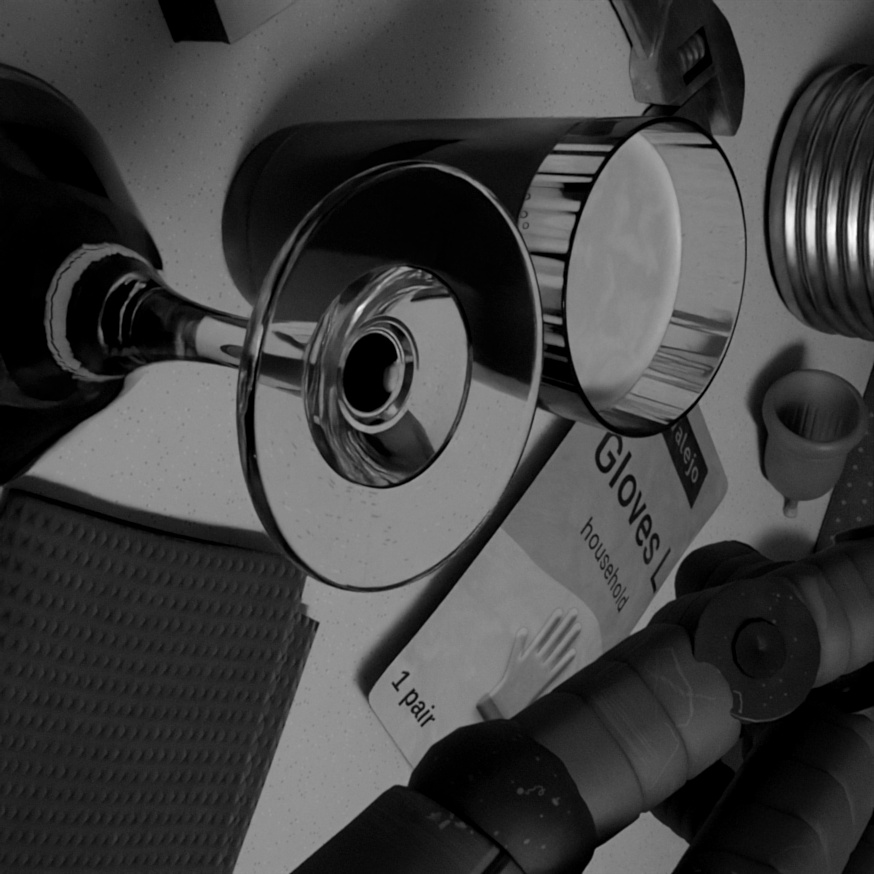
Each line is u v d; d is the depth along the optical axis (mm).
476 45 541
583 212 417
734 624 193
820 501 778
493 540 576
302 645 520
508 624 579
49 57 421
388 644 564
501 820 179
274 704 515
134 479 469
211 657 488
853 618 198
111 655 459
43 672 441
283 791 539
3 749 434
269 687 507
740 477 717
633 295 440
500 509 596
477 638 570
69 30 424
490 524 593
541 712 189
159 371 469
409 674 555
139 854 480
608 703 188
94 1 428
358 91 506
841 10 713
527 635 587
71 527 437
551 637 596
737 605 194
